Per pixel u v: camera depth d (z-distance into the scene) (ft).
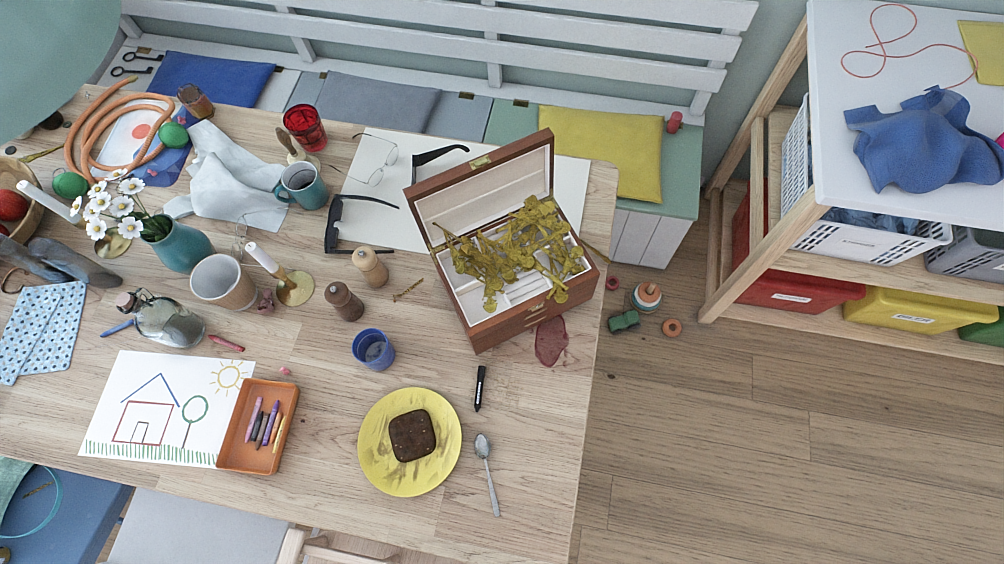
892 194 3.518
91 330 3.791
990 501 5.382
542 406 3.505
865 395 5.843
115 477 3.377
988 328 5.329
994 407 5.762
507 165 3.145
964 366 5.953
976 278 4.531
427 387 3.573
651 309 6.207
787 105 5.461
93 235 3.077
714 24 4.545
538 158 3.232
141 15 5.829
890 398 5.824
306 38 5.850
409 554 3.710
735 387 5.908
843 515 5.357
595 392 5.918
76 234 4.121
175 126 4.314
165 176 4.325
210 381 3.619
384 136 4.436
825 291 5.149
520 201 3.522
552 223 3.462
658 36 4.766
